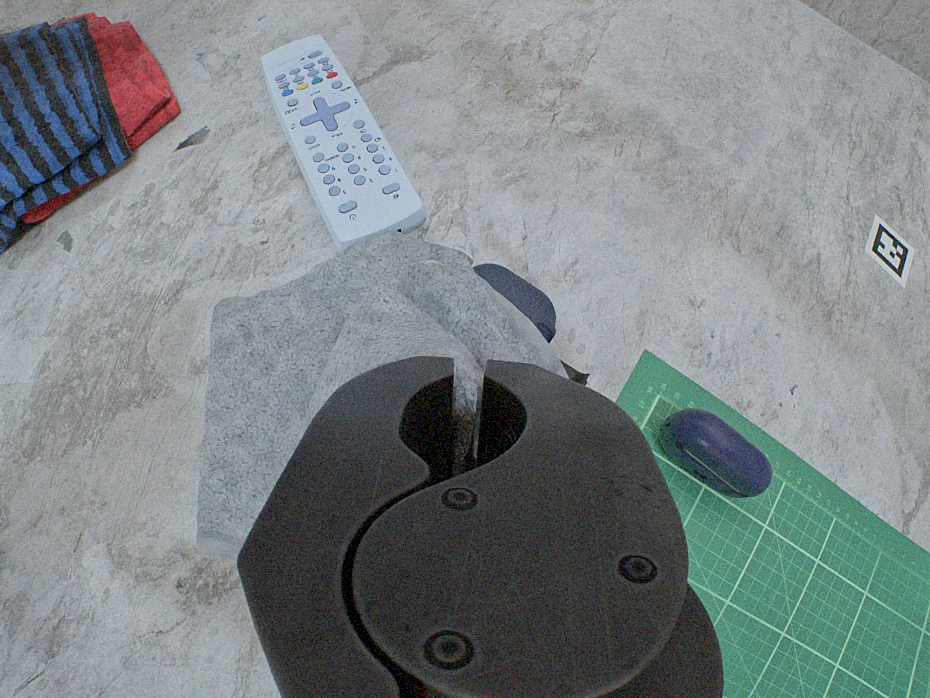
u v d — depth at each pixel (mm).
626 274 306
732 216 324
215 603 239
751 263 315
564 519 73
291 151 319
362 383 115
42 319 277
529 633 53
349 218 282
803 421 286
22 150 262
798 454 280
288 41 352
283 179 313
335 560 62
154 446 261
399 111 332
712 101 357
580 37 367
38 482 248
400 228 288
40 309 279
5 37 301
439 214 310
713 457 230
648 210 320
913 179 357
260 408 253
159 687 221
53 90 275
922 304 319
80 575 235
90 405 264
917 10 370
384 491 76
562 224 313
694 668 60
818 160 350
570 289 301
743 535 262
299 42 323
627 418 105
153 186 308
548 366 252
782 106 365
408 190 289
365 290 264
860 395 293
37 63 282
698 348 295
